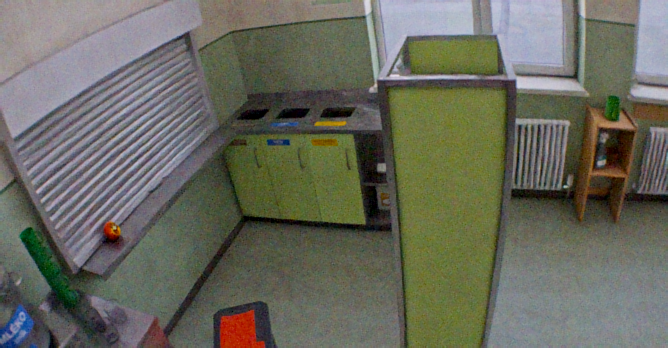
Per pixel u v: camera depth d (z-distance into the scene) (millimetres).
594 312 2011
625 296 2020
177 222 2587
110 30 1766
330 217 3033
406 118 1240
